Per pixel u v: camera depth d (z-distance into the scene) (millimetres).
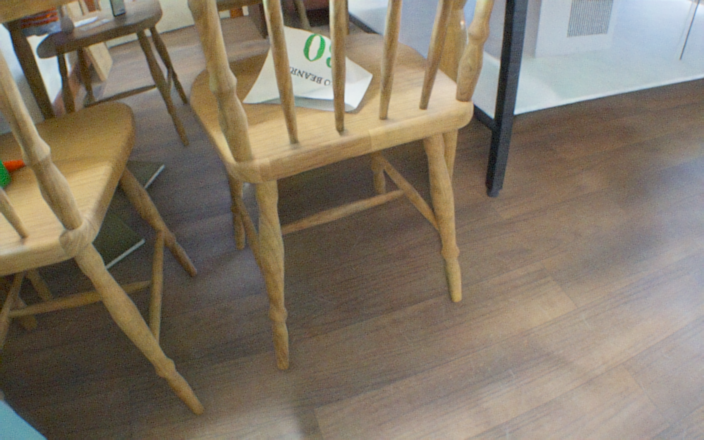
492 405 761
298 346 886
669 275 937
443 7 510
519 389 778
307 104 662
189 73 2006
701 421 675
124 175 783
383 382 815
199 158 1429
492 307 923
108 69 2158
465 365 828
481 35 562
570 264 993
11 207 445
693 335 810
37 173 419
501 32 1439
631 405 721
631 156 1304
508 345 851
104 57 2144
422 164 1320
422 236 1096
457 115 630
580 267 983
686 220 1070
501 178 1151
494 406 759
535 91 1149
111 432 750
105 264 1064
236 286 1013
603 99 1598
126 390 819
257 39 2282
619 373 774
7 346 899
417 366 835
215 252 1100
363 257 1057
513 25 881
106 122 689
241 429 757
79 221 489
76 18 1382
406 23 1616
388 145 616
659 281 928
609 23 1331
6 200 435
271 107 667
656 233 1043
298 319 936
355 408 780
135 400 802
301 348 882
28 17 1204
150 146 1520
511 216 1129
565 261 1001
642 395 732
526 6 861
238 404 795
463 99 641
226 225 1173
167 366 697
